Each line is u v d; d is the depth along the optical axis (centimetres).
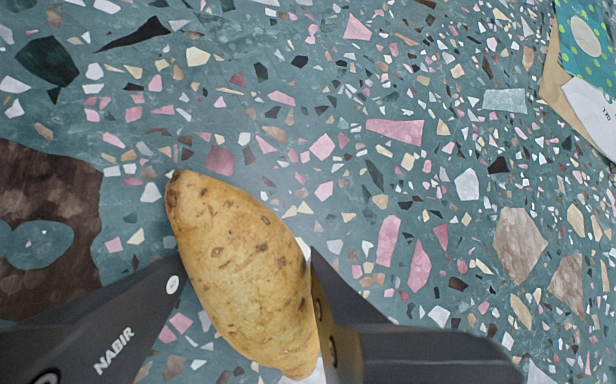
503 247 21.8
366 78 20.6
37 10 13.7
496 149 24.3
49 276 11.6
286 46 18.7
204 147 15.2
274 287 10.1
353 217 17.5
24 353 5.7
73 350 6.8
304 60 18.9
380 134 19.9
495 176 23.4
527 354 20.2
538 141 26.9
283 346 10.4
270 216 11.3
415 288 18.0
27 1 13.6
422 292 18.1
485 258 20.9
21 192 11.9
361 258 17.1
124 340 8.4
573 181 27.5
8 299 11.0
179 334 12.8
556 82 30.5
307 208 16.5
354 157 18.6
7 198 11.7
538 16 32.7
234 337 10.1
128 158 13.7
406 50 22.9
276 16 18.9
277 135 16.9
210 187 10.0
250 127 16.4
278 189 16.2
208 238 9.5
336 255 16.5
